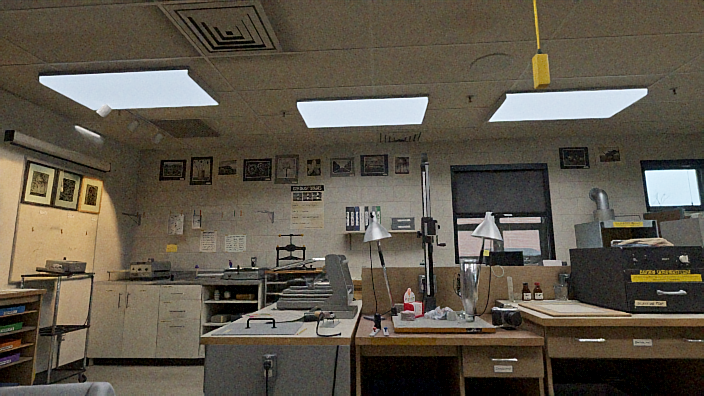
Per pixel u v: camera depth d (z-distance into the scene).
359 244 4.831
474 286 1.874
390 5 2.275
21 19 2.370
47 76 3.032
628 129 4.595
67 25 2.436
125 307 4.263
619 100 3.520
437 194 4.863
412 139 4.864
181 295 4.240
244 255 4.912
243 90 3.410
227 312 4.800
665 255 1.763
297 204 4.964
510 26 2.498
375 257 4.792
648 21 2.460
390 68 3.039
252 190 5.043
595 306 1.907
